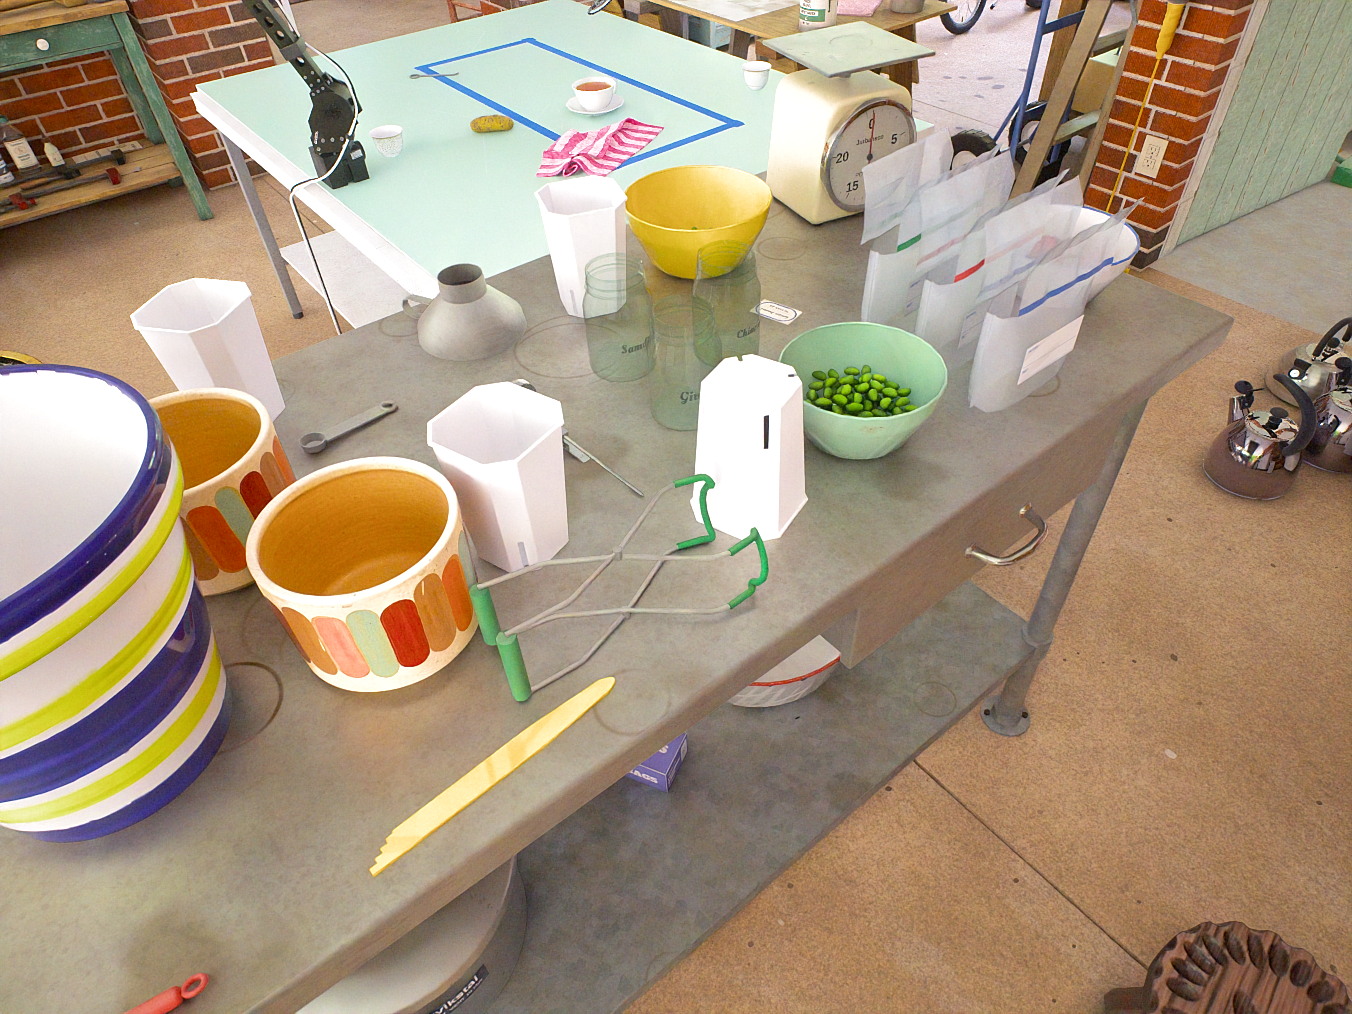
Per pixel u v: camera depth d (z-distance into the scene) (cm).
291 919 58.6
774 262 120.6
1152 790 158.4
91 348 277.6
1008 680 162.1
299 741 68.4
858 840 153.6
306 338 277.6
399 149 195.9
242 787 65.7
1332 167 342.2
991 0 522.5
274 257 270.9
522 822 63.3
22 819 58.2
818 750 138.1
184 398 80.7
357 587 77.4
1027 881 147.4
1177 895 145.0
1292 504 209.6
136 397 57.4
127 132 351.2
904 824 155.4
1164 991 96.0
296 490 70.6
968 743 166.5
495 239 166.4
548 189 107.6
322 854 61.8
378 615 63.6
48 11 284.0
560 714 69.0
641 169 187.4
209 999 55.2
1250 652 179.3
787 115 124.5
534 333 109.7
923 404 91.0
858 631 87.2
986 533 95.5
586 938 118.8
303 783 65.8
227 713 68.9
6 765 52.2
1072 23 295.5
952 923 143.0
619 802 132.9
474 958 99.2
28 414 62.0
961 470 88.6
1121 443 119.9
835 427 84.2
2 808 56.2
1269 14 250.6
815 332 93.8
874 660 150.2
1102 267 90.6
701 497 79.7
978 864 149.8
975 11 476.5
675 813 131.3
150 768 60.9
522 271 121.2
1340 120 311.7
